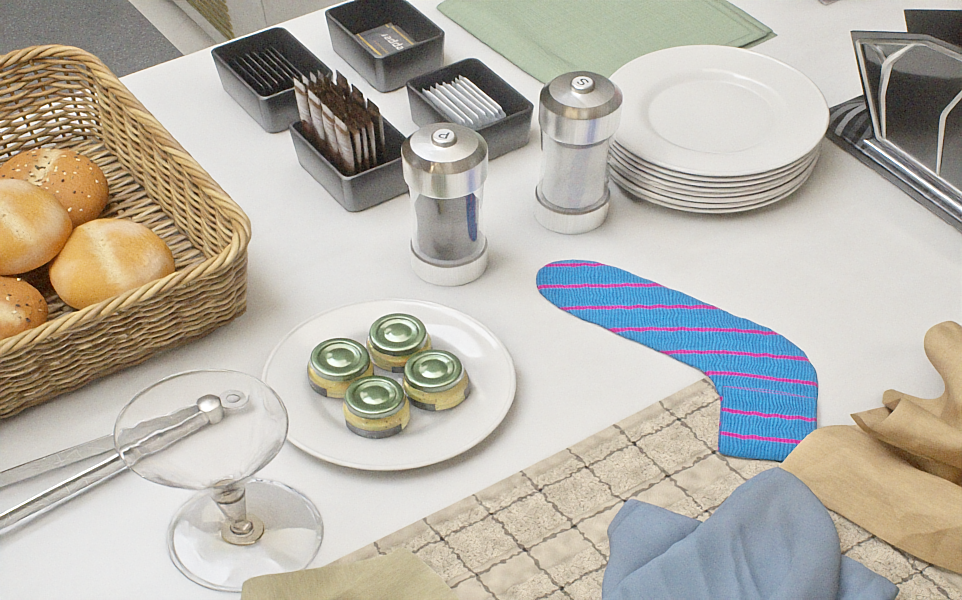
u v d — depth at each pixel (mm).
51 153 1049
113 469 911
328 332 981
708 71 1093
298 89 1028
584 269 1032
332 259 1044
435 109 1080
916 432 855
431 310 991
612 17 1223
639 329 995
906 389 965
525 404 957
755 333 993
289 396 945
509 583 864
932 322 1004
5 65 1041
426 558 876
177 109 1152
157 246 992
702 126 1060
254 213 1075
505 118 1073
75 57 1044
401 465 905
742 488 894
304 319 1007
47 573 874
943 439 853
